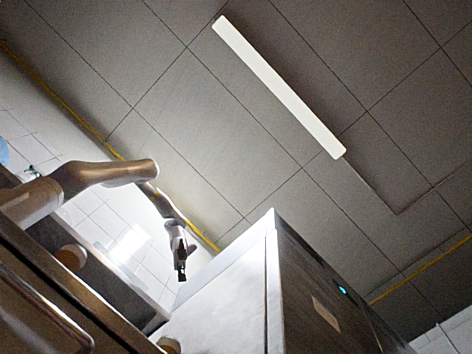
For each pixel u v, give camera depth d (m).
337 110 2.247
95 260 1.309
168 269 2.013
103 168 0.965
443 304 2.608
